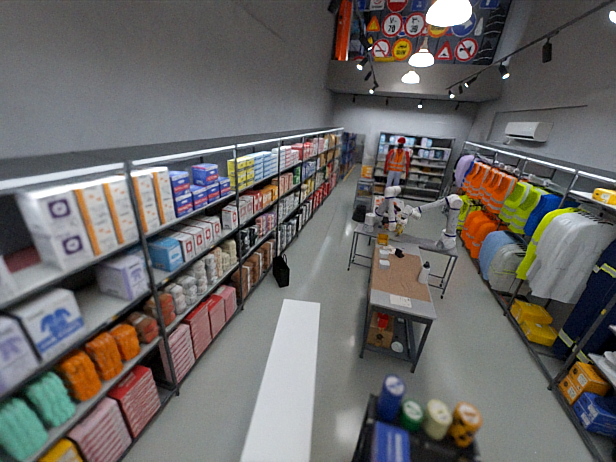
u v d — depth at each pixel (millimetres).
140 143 2034
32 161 1285
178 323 2363
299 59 5003
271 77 3999
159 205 1779
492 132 6581
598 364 2335
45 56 1393
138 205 1602
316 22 5579
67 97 1520
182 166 2515
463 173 6423
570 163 3443
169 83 2196
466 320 3591
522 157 4022
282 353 1995
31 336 1194
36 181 1096
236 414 2256
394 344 2842
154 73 2042
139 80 1932
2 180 996
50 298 1267
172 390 2290
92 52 1603
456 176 6713
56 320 1282
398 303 2559
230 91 3047
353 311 3578
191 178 2630
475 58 7276
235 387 2474
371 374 2714
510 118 5762
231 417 2231
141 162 1562
